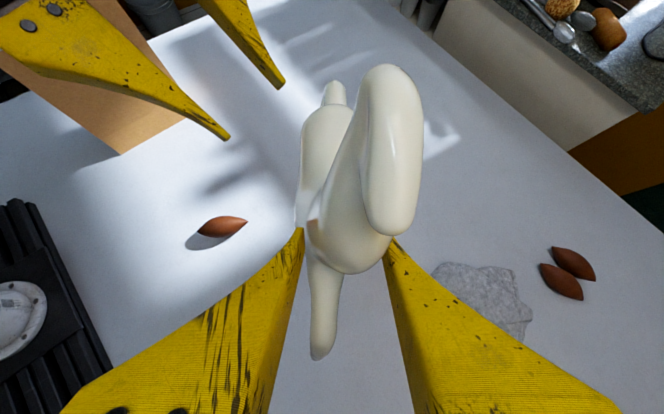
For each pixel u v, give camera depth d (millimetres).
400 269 86
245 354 57
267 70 149
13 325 395
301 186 146
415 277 82
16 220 483
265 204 567
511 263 556
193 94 656
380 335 491
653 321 533
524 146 665
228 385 51
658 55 584
